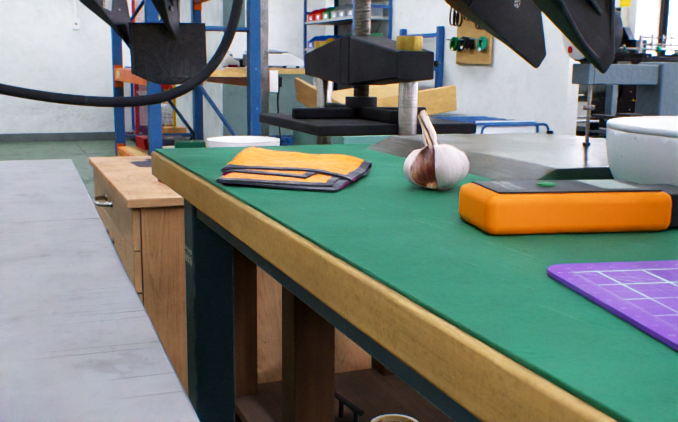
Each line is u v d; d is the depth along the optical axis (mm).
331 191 706
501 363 317
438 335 362
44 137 9699
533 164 797
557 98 6352
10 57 9418
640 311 361
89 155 8335
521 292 401
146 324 481
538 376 300
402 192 712
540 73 6534
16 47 9424
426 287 407
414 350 384
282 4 10491
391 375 1927
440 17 7957
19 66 9470
